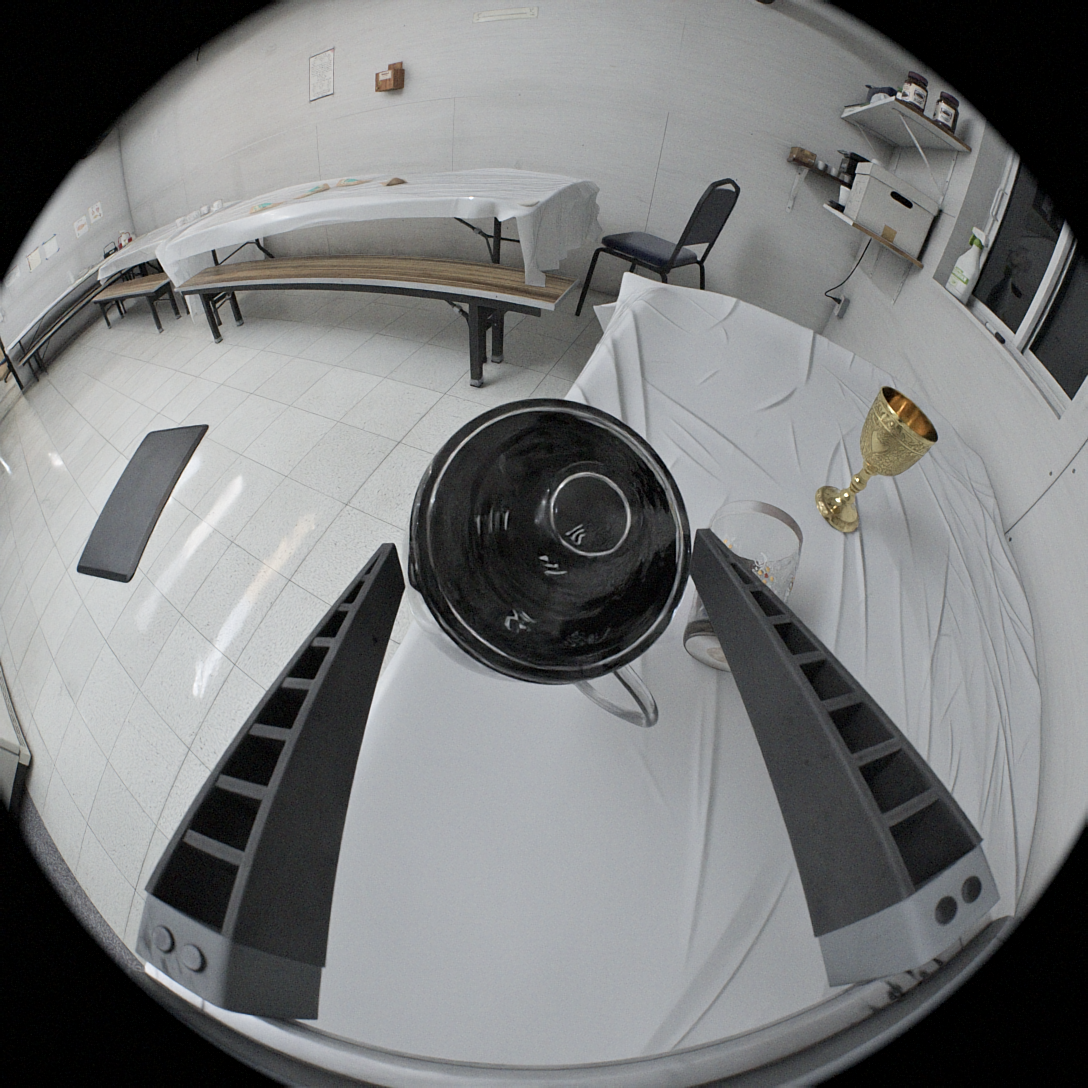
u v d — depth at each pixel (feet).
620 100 4.152
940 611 1.144
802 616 1.103
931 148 1.760
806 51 2.040
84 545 3.370
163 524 3.749
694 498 1.308
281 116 4.932
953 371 2.233
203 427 4.630
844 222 4.337
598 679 0.970
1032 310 1.276
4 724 1.270
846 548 1.263
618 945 0.610
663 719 0.924
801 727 0.200
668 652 1.020
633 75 3.659
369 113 5.038
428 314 6.468
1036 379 1.373
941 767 0.812
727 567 0.321
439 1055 0.377
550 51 3.544
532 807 0.793
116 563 3.300
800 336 2.147
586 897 0.680
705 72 3.200
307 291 7.180
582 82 4.008
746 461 1.436
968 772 0.783
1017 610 1.156
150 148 4.816
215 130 4.941
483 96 4.570
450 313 6.509
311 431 4.714
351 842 0.672
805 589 1.156
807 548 1.245
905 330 3.127
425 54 3.757
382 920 0.591
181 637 3.081
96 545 3.365
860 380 2.023
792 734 0.208
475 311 4.409
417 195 3.666
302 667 0.240
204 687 2.876
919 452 0.923
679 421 1.516
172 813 2.117
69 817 1.480
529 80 4.151
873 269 3.986
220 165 6.111
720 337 1.980
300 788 0.172
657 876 0.711
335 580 3.662
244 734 0.178
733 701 0.956
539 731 0.890
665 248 5.418
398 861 0.678
